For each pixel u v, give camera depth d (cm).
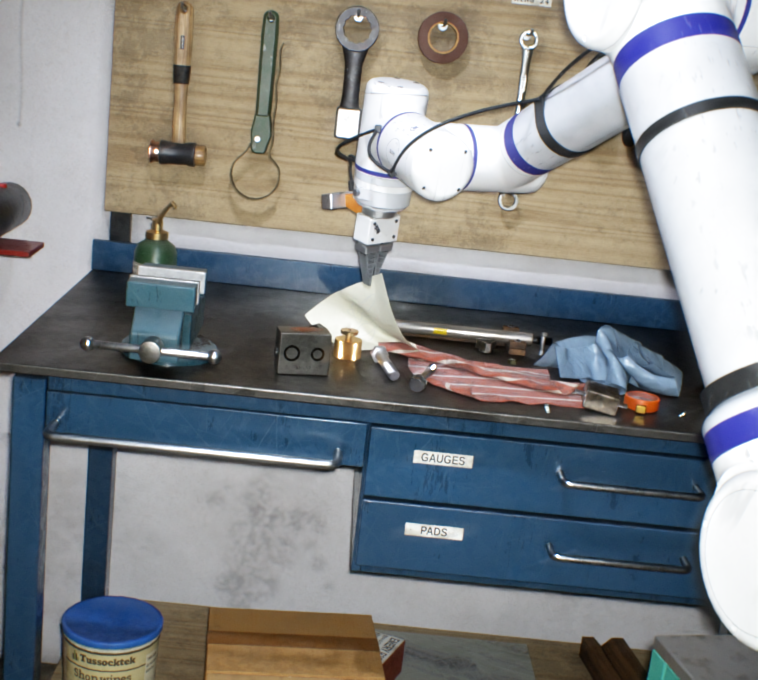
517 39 228.0
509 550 186.7
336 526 257.9
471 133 180.3
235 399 181.4
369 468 183.6
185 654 235.1
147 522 258.0
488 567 187.5
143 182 235.3
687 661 126.2
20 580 187.9
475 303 241.0
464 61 229.1
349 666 204.1
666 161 118.2
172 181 235.2
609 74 153.6
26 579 187.8
